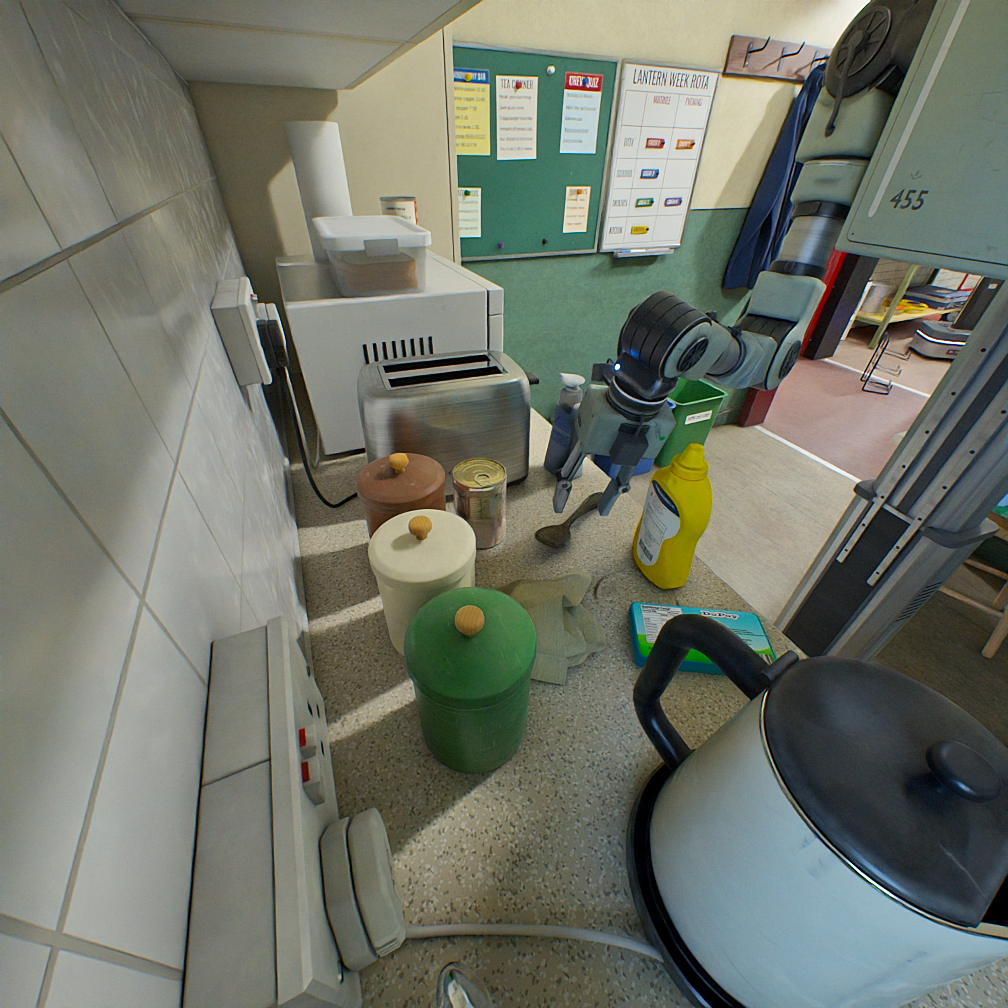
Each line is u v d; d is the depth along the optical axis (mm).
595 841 366
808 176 556
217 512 291
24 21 195
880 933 189
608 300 2041
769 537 2028
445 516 473
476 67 1374
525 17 1362
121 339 209
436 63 925
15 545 111
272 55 589
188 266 402
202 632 214
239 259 921
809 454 2607
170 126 502
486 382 638
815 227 568
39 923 91
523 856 357
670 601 566
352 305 686
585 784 399
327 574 597
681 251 2047
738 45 1630
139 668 152
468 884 343
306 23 446
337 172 844
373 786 396
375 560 424
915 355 3982
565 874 348
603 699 462
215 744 183
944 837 184
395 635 480
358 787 395
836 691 235
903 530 707
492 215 1631
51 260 164
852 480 2400
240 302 463
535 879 346
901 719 222
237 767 176
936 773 190
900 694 234
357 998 176
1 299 130
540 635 481
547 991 299
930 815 190
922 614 1689
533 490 753
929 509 665
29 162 167
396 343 746
